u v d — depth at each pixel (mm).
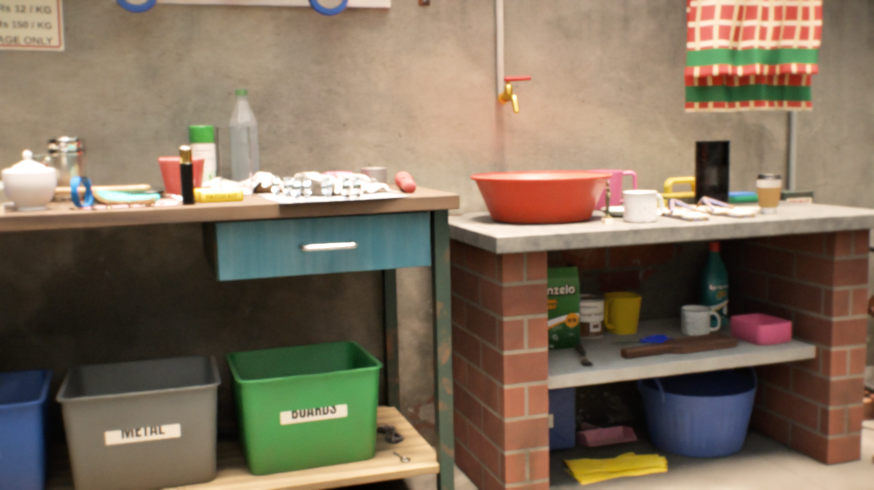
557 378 2312
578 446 2743
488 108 2697
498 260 2185
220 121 2465
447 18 2625
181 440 2065
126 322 2453
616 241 2205
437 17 2616
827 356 2511
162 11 2387
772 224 2338
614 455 2661
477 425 2409
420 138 2644
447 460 2182
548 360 2463
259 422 2112
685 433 2611
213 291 2514
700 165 2593
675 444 2643
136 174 2415
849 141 3112
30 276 2365
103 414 2004
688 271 2977
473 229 2262
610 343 2640
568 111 2777
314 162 2557
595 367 2380
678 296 2976
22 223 1814
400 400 2722
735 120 2963
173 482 2078
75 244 2390
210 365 2326
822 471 2502
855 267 2486
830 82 3059
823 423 2543
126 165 2405
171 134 2430
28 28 2290
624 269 2903
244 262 1990
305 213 1986
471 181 2708
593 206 2389
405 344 2705
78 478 2016
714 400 2563
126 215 1872
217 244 1969
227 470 2181
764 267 2748
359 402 2187
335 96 2553
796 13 2607
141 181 2421
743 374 2881
